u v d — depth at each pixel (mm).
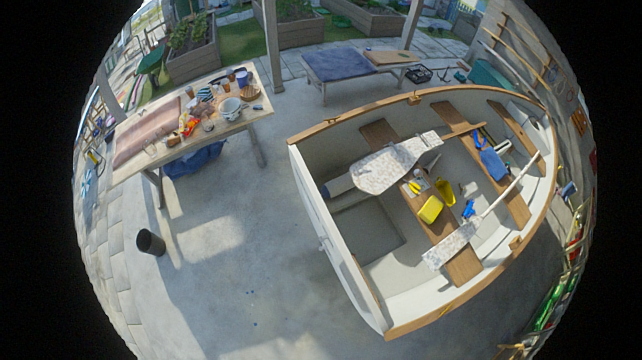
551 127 1541
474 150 1503
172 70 2490
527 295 1628
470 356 1356
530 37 1957
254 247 1784
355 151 1629
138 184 1924
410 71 3013
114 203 1755
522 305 1574
